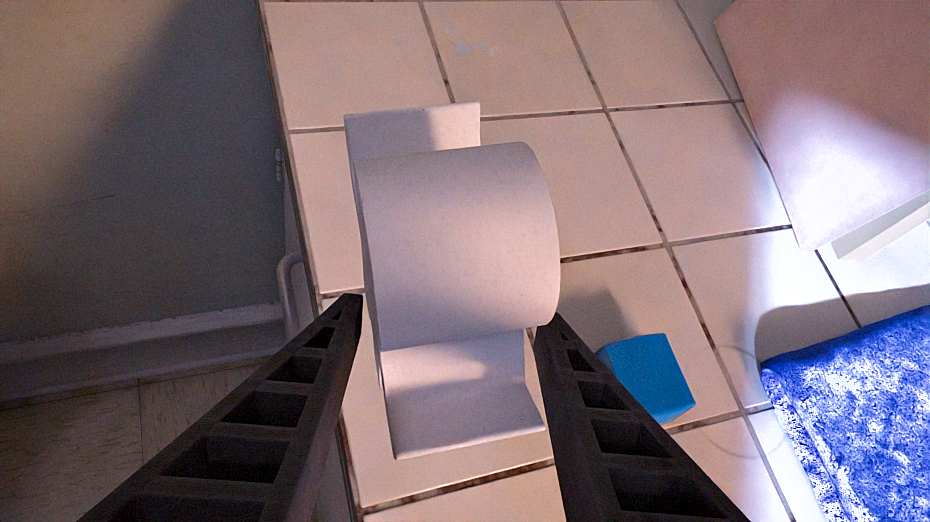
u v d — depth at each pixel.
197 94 0.627
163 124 0.651
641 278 0.398
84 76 0.574
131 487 0.076
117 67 0.575
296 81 0.409
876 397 0.377
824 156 0.429
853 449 0.355
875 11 0.411
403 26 0.454
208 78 0.613
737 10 0.509
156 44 0.564
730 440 0.359
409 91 0.426
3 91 0.566
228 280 0.970
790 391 0.361
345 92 0.414
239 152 0.719
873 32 0.410
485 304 0.097
